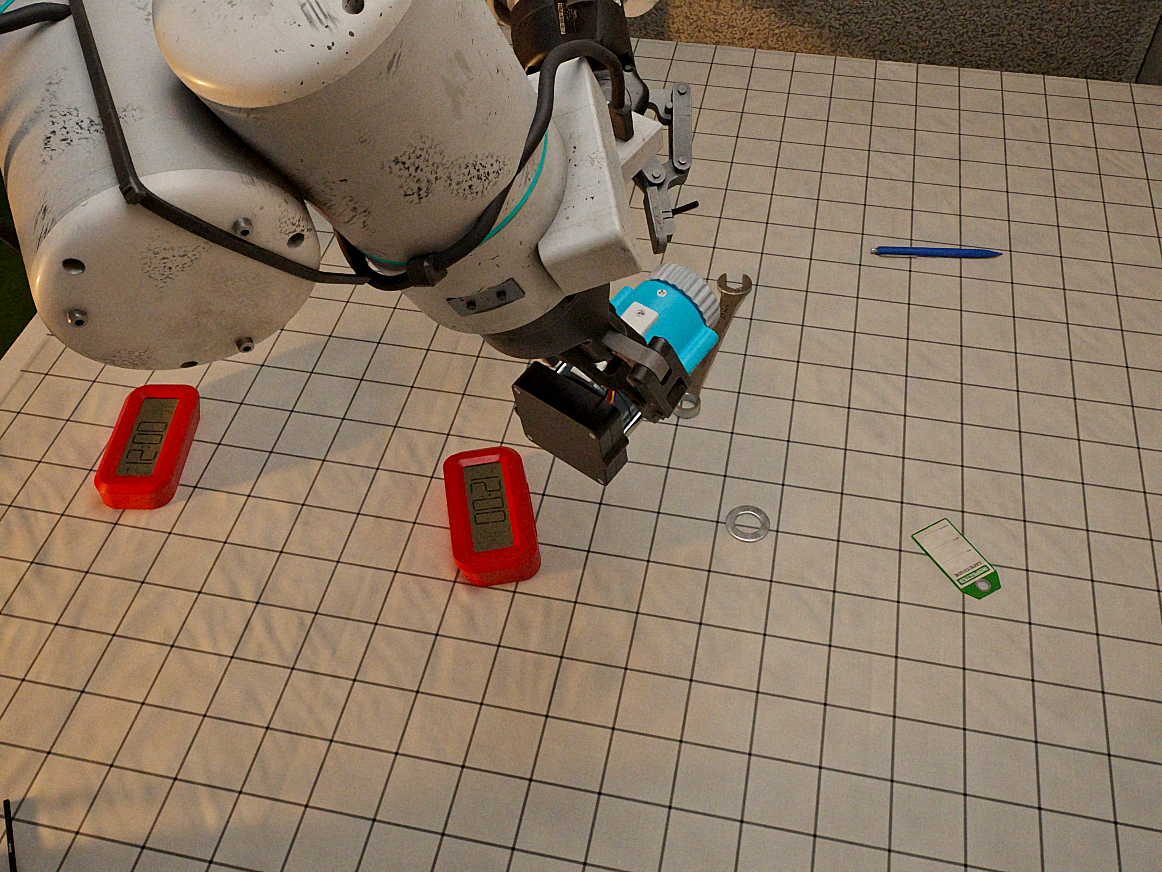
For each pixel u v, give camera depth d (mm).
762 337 1148
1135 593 940
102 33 390
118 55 386
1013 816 819
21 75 391
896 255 1220
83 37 381
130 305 389
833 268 1215
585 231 451
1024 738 858
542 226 453
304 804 837
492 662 911
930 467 1033
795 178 1320
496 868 803
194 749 868
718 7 2242
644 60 1494
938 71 1461
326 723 880
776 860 802
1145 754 848
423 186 394
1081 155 1336
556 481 1032
